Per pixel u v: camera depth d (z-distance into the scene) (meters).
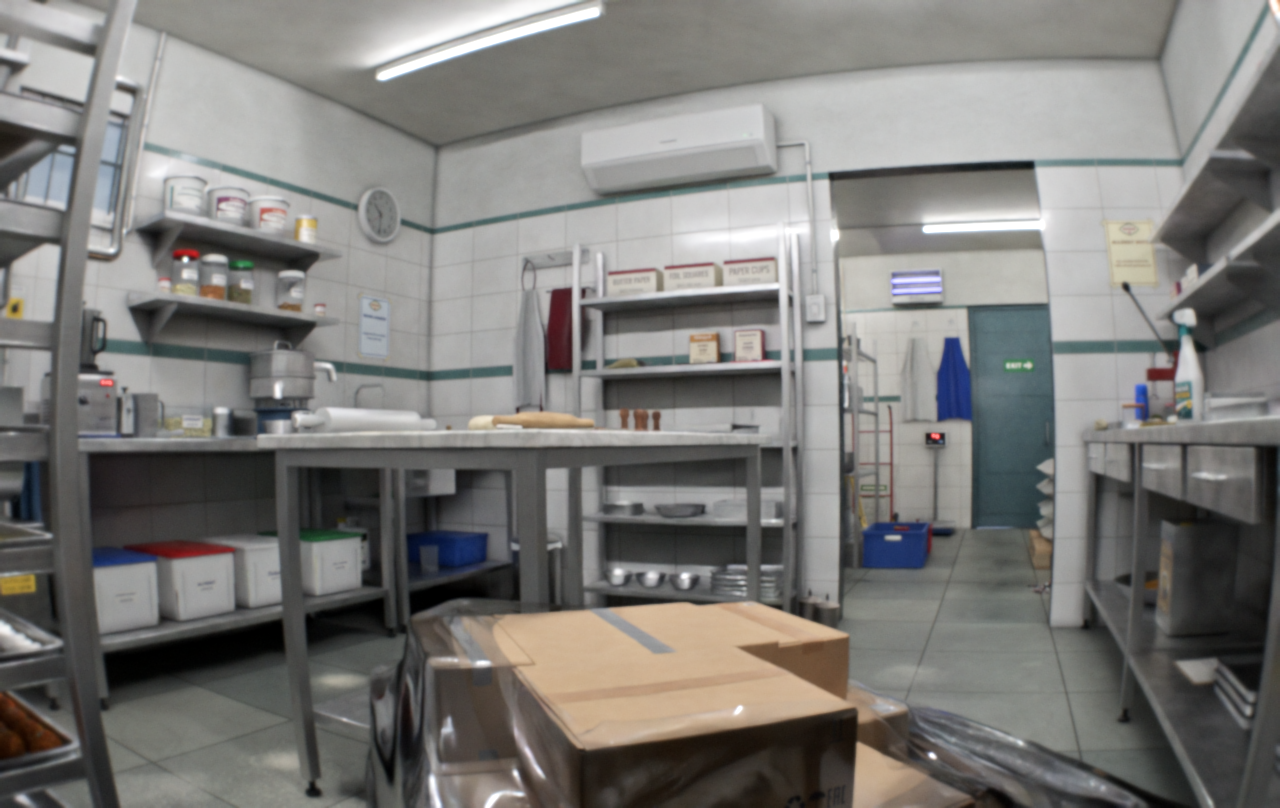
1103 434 2.572
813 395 3.711
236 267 3.215
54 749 0.590
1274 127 1.573
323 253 3.499
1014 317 7.121
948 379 7.301
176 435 2.613
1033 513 7.038
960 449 7.279
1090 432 2.944
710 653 0.861
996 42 3.133
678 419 3.983
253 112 3.307
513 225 4.389
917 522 5.724
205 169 3.083
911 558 5.148
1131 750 1.756
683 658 0.842
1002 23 2.947
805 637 0.953
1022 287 7.025
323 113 3.739
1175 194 2.983
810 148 3.712
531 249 4.338
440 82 3.714
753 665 0.804
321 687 2.591
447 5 2.948
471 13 3.037
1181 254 2.821
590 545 4.173
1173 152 2.974
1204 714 1.388
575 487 2.914
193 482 3.086
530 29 3.125
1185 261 2.977
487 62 3.530
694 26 3.228
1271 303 1.913
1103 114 3.114
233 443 2.620
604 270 4.155
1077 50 3.065
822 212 3.692
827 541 3.676
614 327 4.128
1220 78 2.161
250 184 3.338
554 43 3.372
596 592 3.845
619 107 4.132
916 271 7.363
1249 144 1.690
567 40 3.348
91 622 2.035
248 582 2.797
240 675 2.633
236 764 1.820
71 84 2.361
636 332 4.078
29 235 0.578
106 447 2.121
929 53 3.339
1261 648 1.755
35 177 3.532
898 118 3.532
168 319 2.958
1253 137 1.675
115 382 2.385
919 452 7.443
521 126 4.384
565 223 4.254
